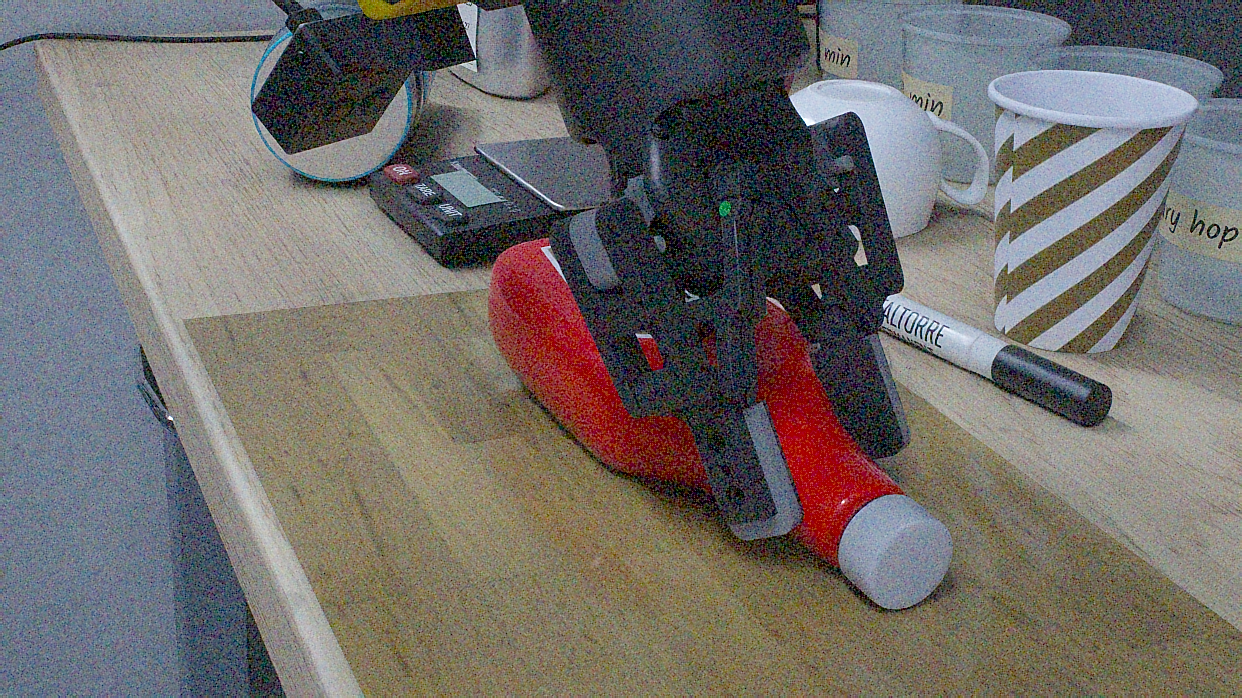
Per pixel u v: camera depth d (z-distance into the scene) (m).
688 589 0.507
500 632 0.482
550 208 0.775
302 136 0.595
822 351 0.559
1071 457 0.602
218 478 0.590
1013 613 0.501
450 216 0.760
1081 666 0.476
